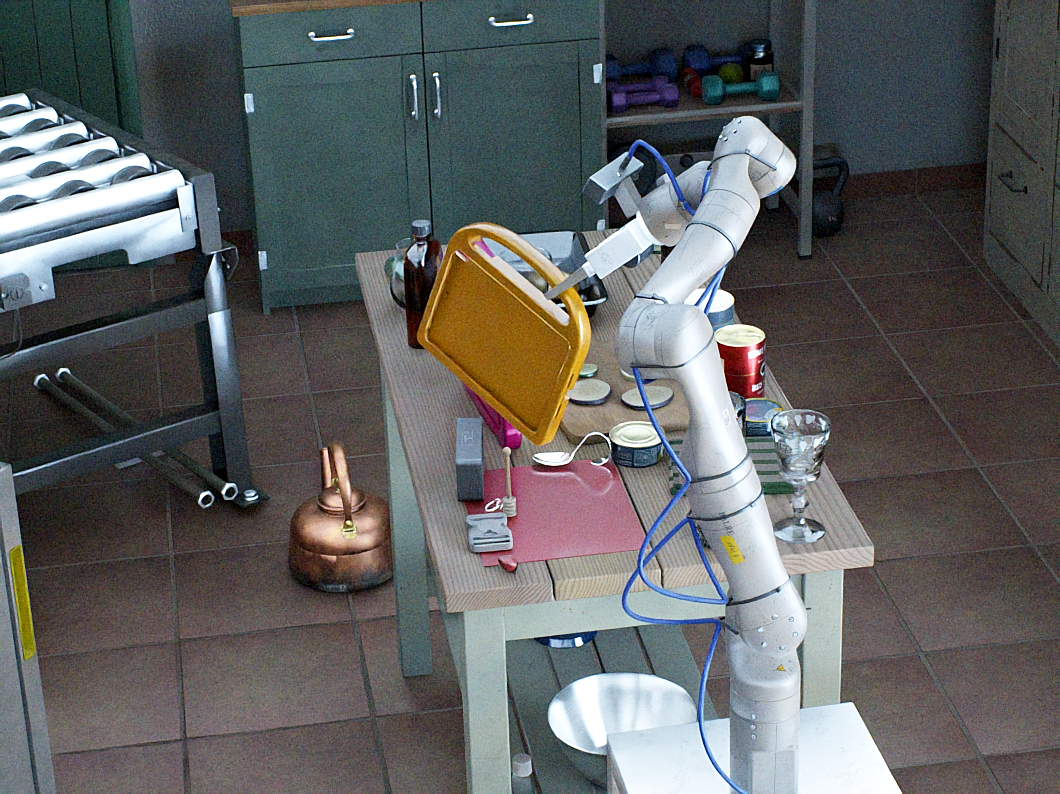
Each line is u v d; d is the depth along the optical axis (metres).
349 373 6.079
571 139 6.325
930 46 6.823
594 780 4.059
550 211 6.401
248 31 6.061
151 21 6.444
